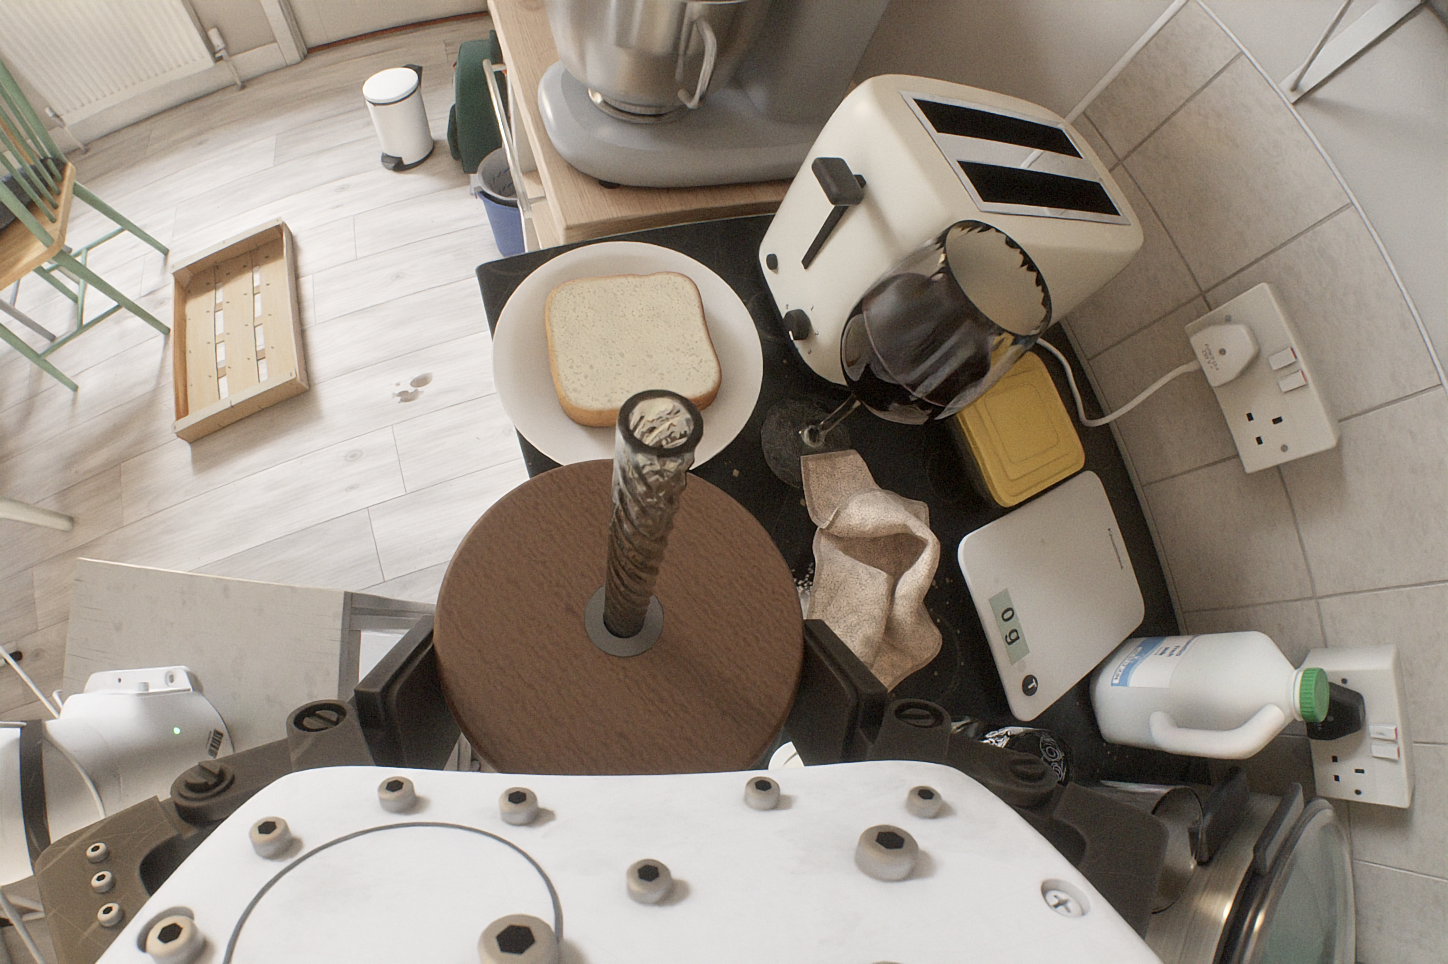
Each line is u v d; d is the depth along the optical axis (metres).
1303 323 0.271
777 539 0.375
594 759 0.096
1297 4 0.177
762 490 0.381
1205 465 0.397
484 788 0.053
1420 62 0.131
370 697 0.077
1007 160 0.265
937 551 0.335
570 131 0.421
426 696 0.095
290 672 0.415
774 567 0.125
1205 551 0.414
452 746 0.108
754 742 0.104
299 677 0.417
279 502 1.078
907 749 0.076
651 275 0.366
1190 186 0.320
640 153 0.428
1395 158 0.168
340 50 1.424
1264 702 0.255
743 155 0.456
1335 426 0.259
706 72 0.322
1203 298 0.350
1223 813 0.252
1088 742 0.399
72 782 0.199
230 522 1.033
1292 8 0.181
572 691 0.102
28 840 0.157
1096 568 0.421
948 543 0.408
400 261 1.289
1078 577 0.413
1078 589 0.410
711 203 0.474
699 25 0.300
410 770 0.054
